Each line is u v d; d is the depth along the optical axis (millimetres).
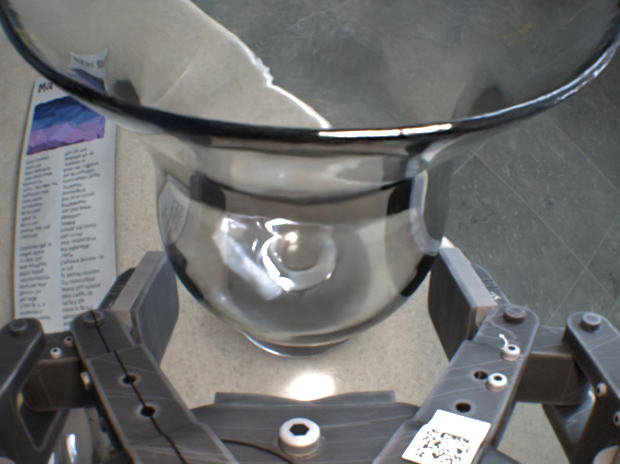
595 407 79
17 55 272
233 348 216
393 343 220
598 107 1418
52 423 90
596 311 1173
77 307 216
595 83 1457
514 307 102
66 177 239
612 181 1319
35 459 78
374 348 219
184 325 218
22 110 256
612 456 66
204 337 217
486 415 66
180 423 65
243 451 68
